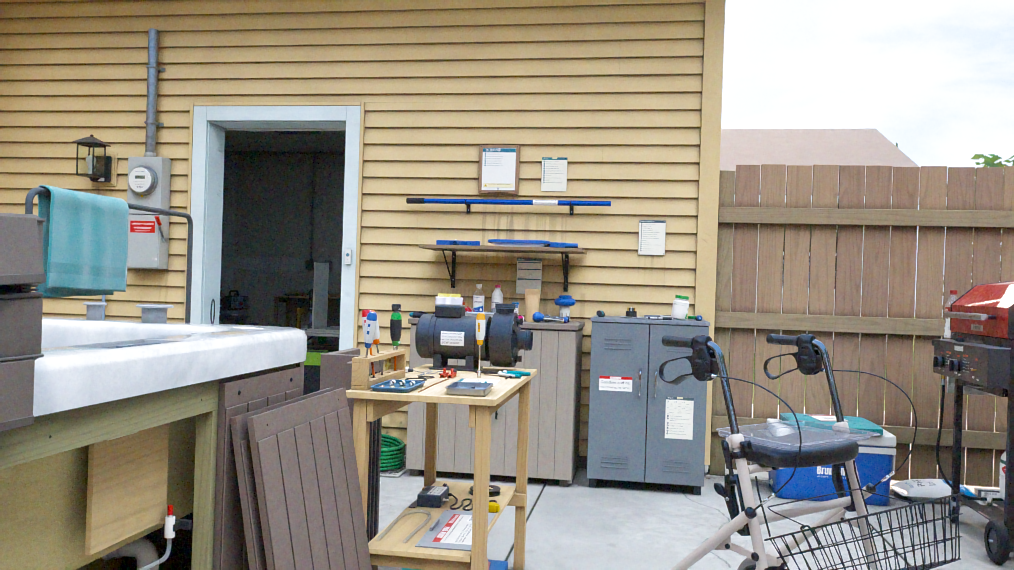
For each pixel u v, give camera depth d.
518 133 4.939
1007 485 3.348
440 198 4.951
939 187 4.594
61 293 2.742
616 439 4.335
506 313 2.984
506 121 4.945
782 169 4.732
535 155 4.918
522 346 2.979
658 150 4.804
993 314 3.480
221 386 1.730
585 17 4.869
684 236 4.782
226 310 9.666
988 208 4.554
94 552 1.489
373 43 5.080
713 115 4.731
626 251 4.838
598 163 4.867
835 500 2.377
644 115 4.818
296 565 1.838
